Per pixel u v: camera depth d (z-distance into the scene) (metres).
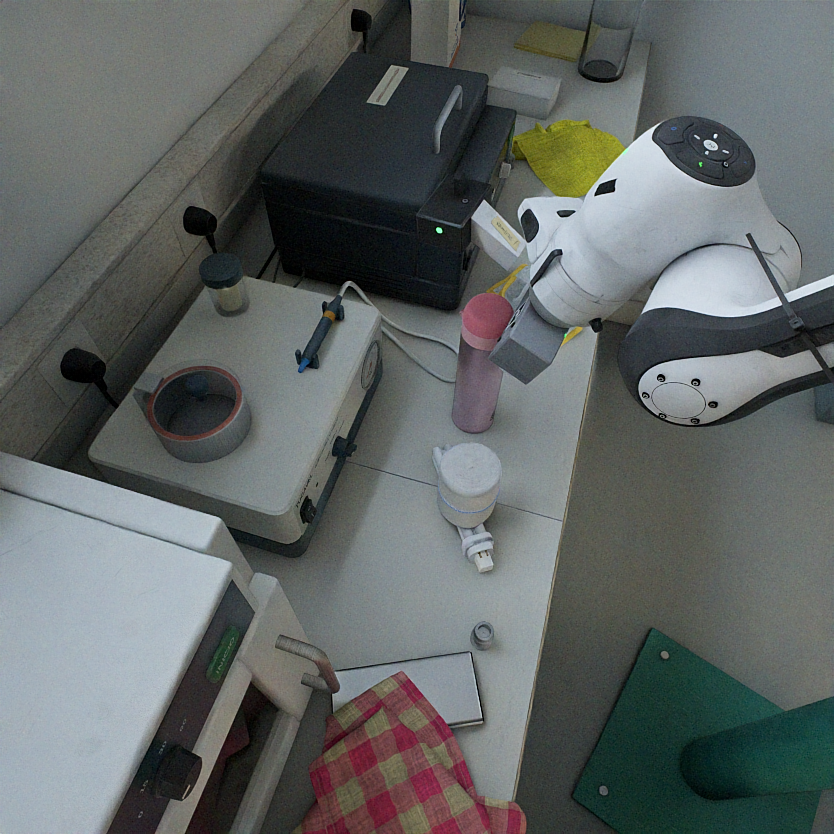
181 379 0.637
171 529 0.339
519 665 0.633
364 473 0.760
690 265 0.442
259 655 0.407
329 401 0.668
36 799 0.267
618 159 0.442
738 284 0.416
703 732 1.398
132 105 0.721
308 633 0.648
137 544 0.334
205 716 0.344
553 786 1.345
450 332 0.897
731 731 1.188
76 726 0.283
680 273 0.443
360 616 0.659
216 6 0.824
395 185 0.795
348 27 1.121
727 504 1.746
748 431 1.891
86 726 0.283
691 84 1.487
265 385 0.679
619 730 1.398
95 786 0.270
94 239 0.698
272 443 0.636
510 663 0.634
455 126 0.876
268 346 0.712
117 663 0.299
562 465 0.771
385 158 0.829
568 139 1.141
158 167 0.779
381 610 0.664
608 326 2.134
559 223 0.540
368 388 0.764
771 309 0.367
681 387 0.410
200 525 0.341
